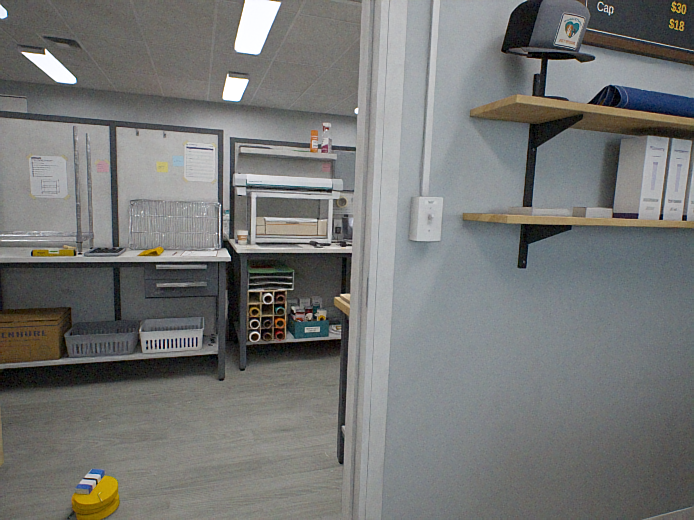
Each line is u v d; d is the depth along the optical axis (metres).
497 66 1.215
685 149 1.284
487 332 1.320
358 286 1.207
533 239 1.273
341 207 3.948
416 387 1.266
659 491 1.663
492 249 1.287
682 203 1.310
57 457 2.063
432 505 1.338
